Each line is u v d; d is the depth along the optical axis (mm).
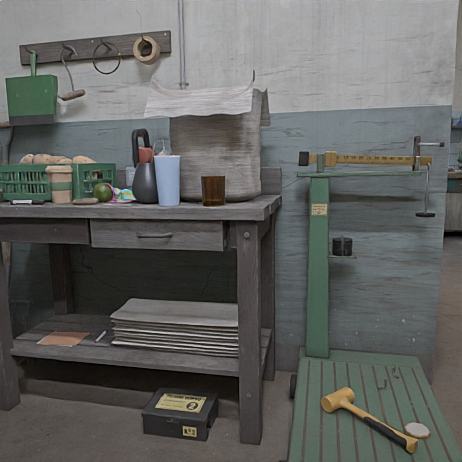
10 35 1973
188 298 2011
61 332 1840
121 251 2045
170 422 1480
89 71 1920
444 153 1661
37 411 1678
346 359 1744
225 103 1281
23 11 1938
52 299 2179
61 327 1905
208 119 1412
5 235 1551
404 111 1666
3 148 2036
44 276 2165
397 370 1635
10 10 1952
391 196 1732
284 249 1867
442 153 1663
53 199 1522
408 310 1797
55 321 1991
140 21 1829
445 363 2018
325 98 1721
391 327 1825
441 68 1611
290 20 1698
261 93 1485
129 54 1843
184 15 1785
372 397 1452
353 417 1339
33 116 1908
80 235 1482
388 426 1238
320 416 1348
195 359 1568
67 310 2060
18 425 1587
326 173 1617
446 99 1626
